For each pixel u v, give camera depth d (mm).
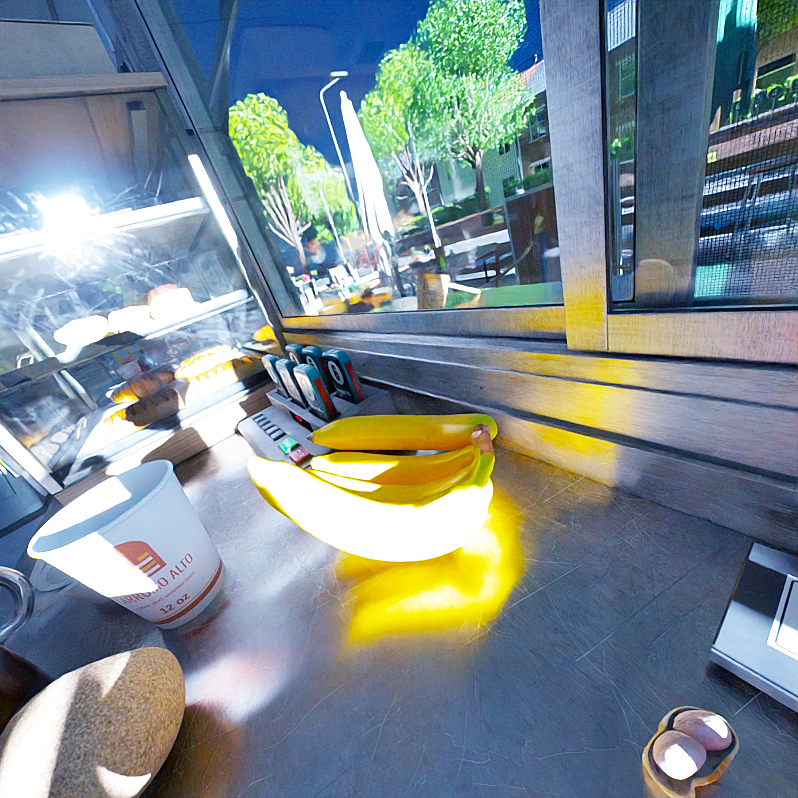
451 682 170
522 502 255
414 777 145
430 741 154
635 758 131
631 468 222
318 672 195
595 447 236
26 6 915
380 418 311
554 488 257
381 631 204
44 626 301
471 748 147
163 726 164
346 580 244
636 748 133
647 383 198
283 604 243
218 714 192
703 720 125
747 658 134
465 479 227
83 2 671
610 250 188
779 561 159
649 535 204
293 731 173
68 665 255
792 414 153
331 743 164
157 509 227
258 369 644
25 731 143
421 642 191
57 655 267
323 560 267
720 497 187
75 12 752
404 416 312
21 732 143
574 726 143
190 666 223
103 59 437
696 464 189
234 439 549
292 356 497
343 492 234
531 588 198
